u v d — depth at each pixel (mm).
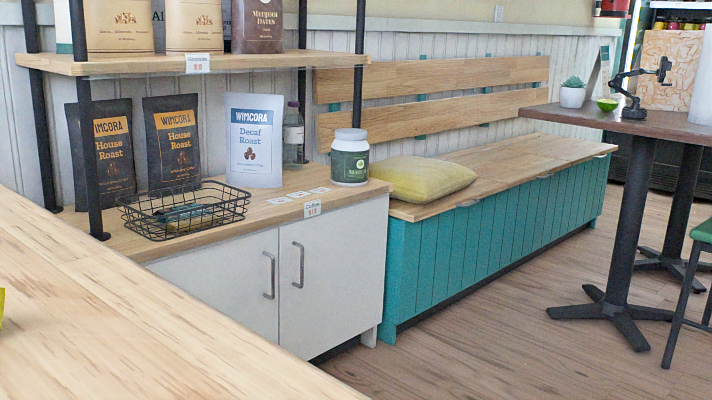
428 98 2419
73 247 199
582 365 1839
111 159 1379
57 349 139
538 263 2616
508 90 2890
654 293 2363
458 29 2424
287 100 1866
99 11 1194
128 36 1243
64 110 1372
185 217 1311
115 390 125
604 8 3331
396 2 2139
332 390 128
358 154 1638
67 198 1424
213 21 1386
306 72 1897
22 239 204
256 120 1580
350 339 1873
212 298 1335
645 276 2523
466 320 2090
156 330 149
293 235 1480
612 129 1711
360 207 1650
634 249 2023
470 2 2482
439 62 2386
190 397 124
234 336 148
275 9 1508
